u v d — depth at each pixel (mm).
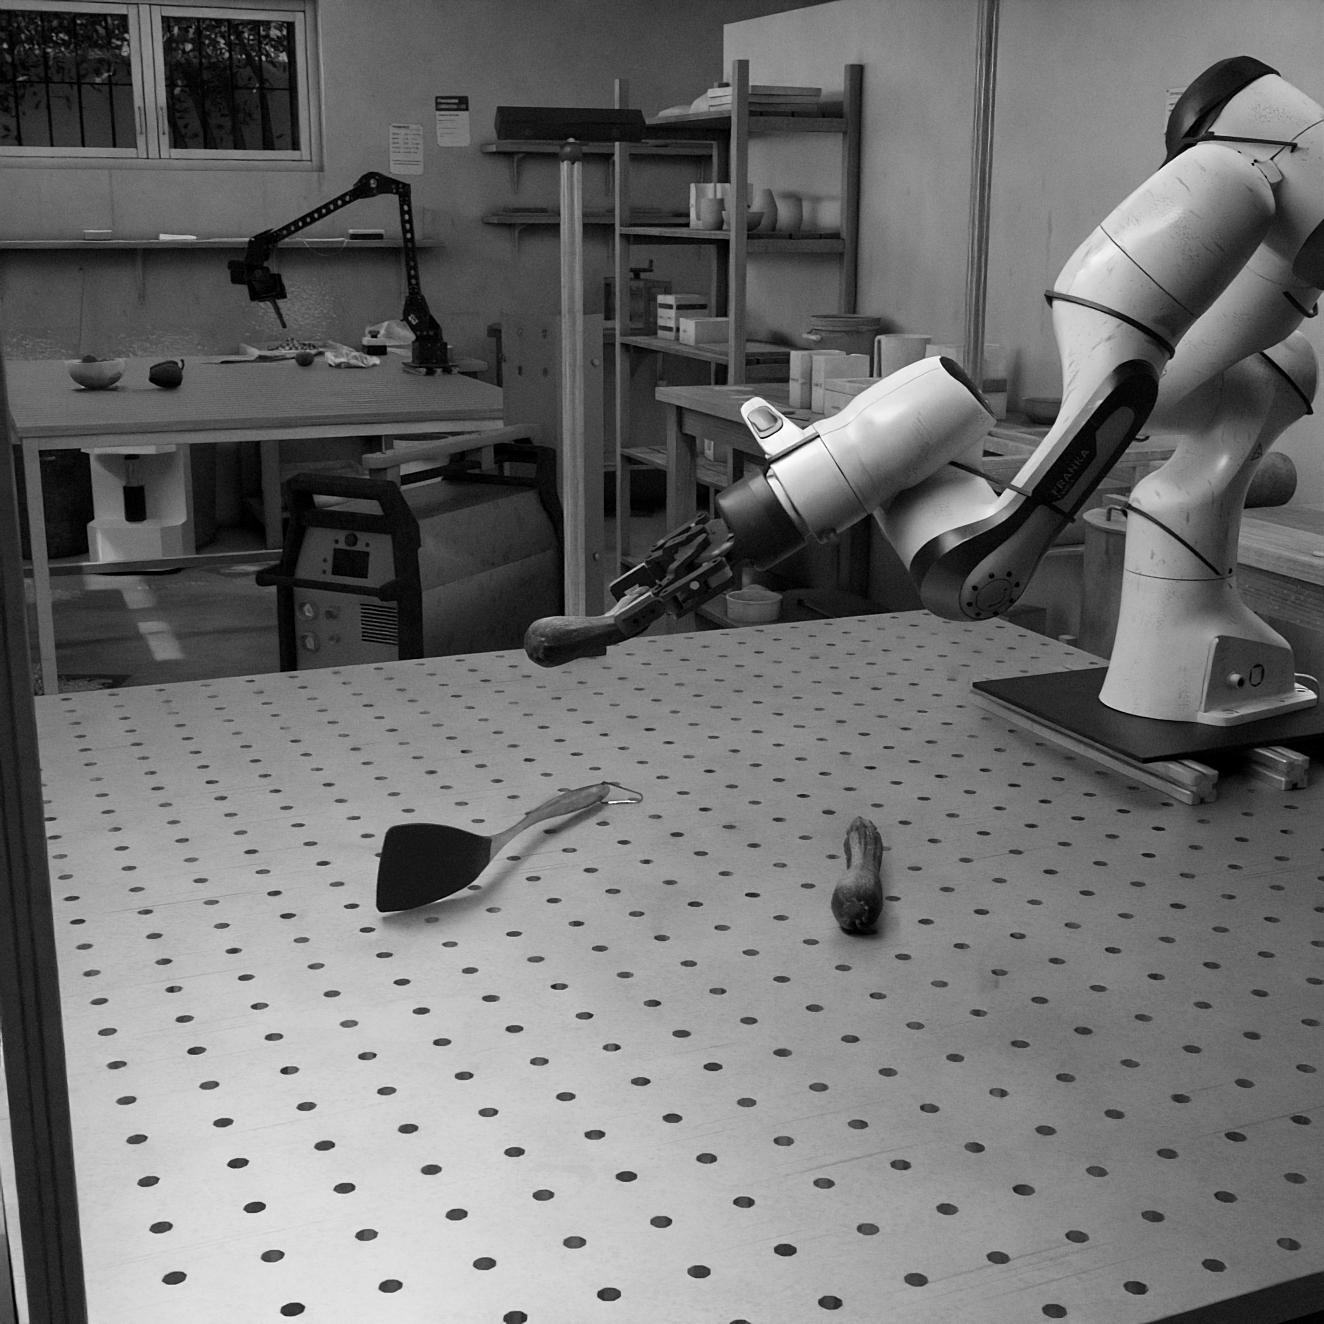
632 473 8488
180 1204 985
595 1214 978
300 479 3476
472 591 3637
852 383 4411
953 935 1353
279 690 2011
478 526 3667
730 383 5537
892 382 1448
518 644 3824
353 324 7822
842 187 5539
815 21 5703
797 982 1270
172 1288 909
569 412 2106
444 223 7875
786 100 5494
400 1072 1135
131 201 7359
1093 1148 1050
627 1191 1001
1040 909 1403
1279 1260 940
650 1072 1137
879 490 1455
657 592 1454
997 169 4813
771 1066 1146
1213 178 1373
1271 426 1750
